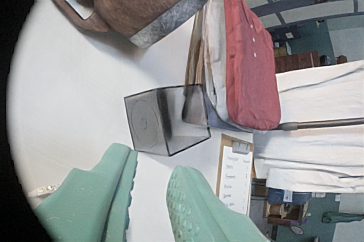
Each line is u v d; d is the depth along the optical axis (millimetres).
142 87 260
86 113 185
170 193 63
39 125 131
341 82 625
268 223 2621
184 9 176
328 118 618
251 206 2159
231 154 438
